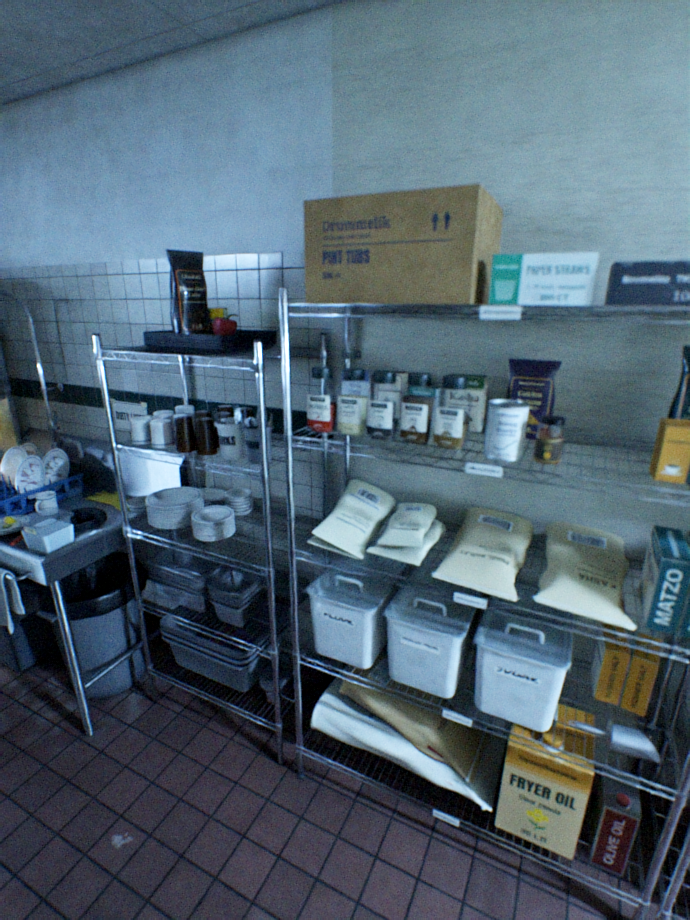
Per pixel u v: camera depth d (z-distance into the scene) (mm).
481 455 1663
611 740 1323
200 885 1559
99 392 2467
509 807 1531
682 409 1172
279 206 1727
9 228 2413
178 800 1831
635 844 1679
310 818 1770
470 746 1760
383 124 1492
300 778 1918
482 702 1461
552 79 1272
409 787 1710
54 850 1655
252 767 1966
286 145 1650
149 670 2204
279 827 1738
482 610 1839
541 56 1268
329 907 1504
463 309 1548
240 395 2060
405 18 1381
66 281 2337
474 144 1398
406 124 1463
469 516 1625
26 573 1812
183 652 2144
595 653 1601
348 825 1746
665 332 1325
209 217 1871
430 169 1470
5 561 1862
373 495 1682
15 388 2794
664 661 1587
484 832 1722
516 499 1653
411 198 1134
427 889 1551
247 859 1636
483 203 1114
